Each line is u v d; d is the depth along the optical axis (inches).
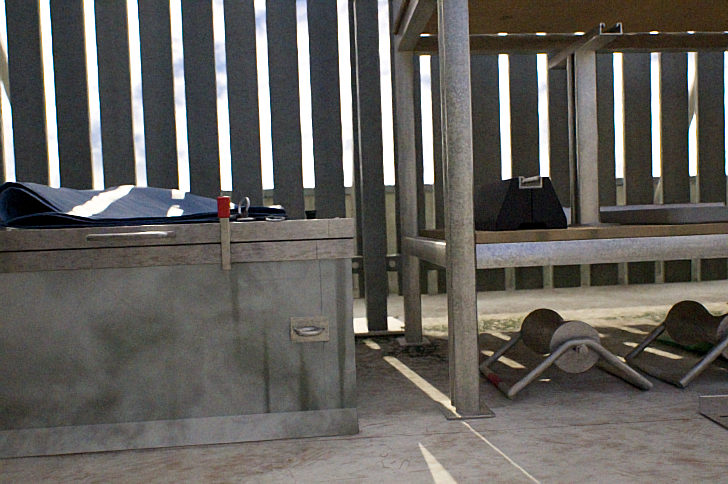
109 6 59.10
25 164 58.96
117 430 31.84
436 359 48.68
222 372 32.54
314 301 32.84
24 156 58.92
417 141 62.33
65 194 36.63
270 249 32.37
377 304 59.00
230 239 32.08
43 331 31.63
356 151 61.81
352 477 26.73
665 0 47.41
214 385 32.53
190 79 60.05
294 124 61.14
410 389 40.31
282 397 32.89
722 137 65.30
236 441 31.60
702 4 48.65
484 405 35.73
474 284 34.39
